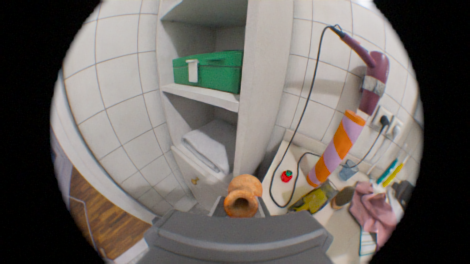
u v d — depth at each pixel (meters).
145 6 0.124
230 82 0.212
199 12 0.195
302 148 0.424
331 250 0.090
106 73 0.150
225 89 0.227
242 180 0.170
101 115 0.177
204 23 0.287
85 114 0.120
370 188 0.165
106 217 0.375
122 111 0.246
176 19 0.212
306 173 0.313
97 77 0.126
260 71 0.159
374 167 0.226
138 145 0.335
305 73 0.316
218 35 0.393
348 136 0.163
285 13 0.162
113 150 0.238
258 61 0.141
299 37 0.260
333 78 0.263
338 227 0.137
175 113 0.410
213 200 0.501
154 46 0.250
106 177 0.198
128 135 0.288
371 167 0.237
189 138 0.421
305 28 0.229
